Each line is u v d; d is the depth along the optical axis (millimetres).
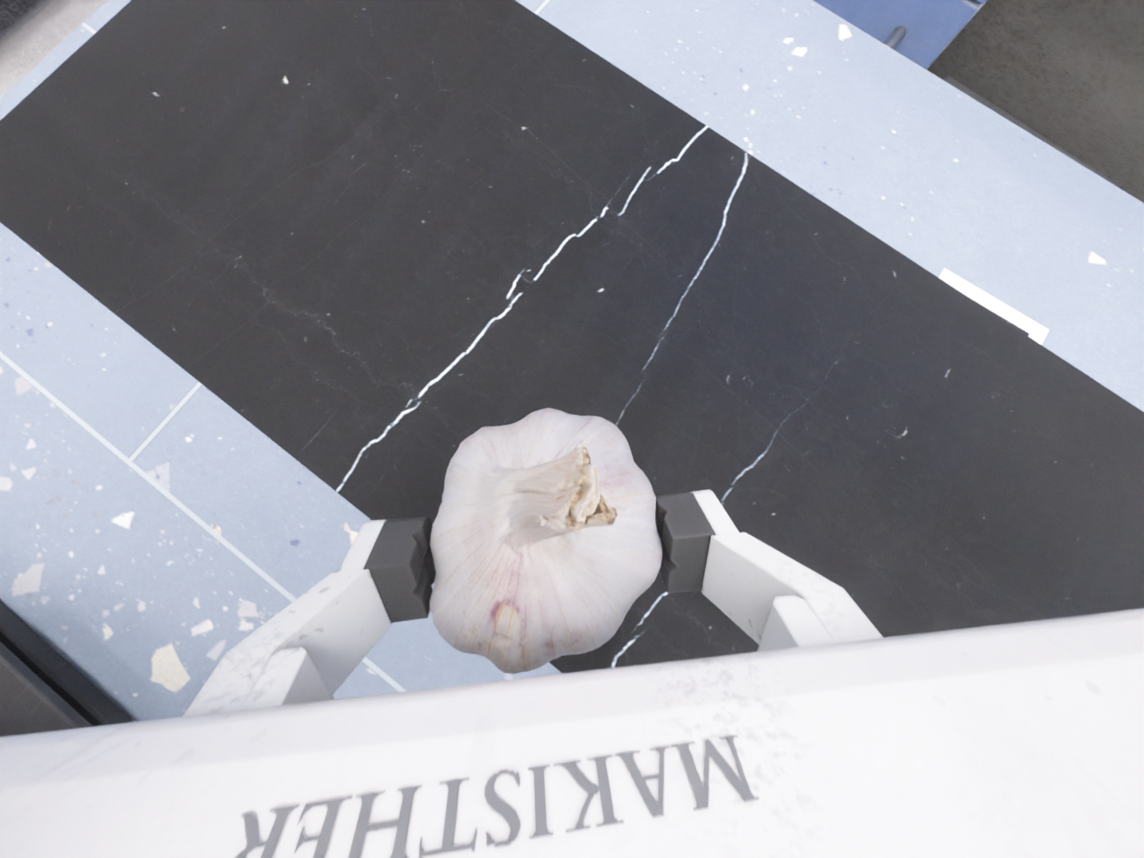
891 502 270
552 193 299
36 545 262
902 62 319
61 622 256
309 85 309
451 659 255
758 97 314
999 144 310
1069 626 57
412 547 88
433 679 253
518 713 50
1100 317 292
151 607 258
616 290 289
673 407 278
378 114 306
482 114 307
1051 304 293
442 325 284
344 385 277
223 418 275
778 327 286
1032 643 55
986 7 721
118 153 300
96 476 268
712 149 305
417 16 319
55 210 293
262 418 274
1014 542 268
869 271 293
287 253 290
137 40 313
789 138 309
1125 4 632
